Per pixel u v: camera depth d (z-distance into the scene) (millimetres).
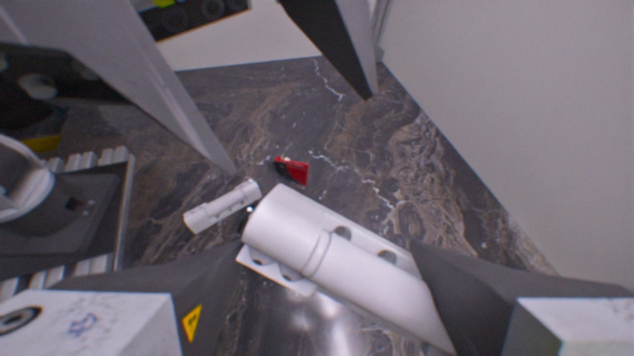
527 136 425
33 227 314
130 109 580
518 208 470
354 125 608
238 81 676
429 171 540
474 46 481
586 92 337
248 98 637
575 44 336
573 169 371
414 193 502
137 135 535
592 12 312
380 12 692
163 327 52
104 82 71
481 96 491
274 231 88
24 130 1456
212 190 469
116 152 455
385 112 647
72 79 68
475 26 469
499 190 500
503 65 436
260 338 338
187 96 58
